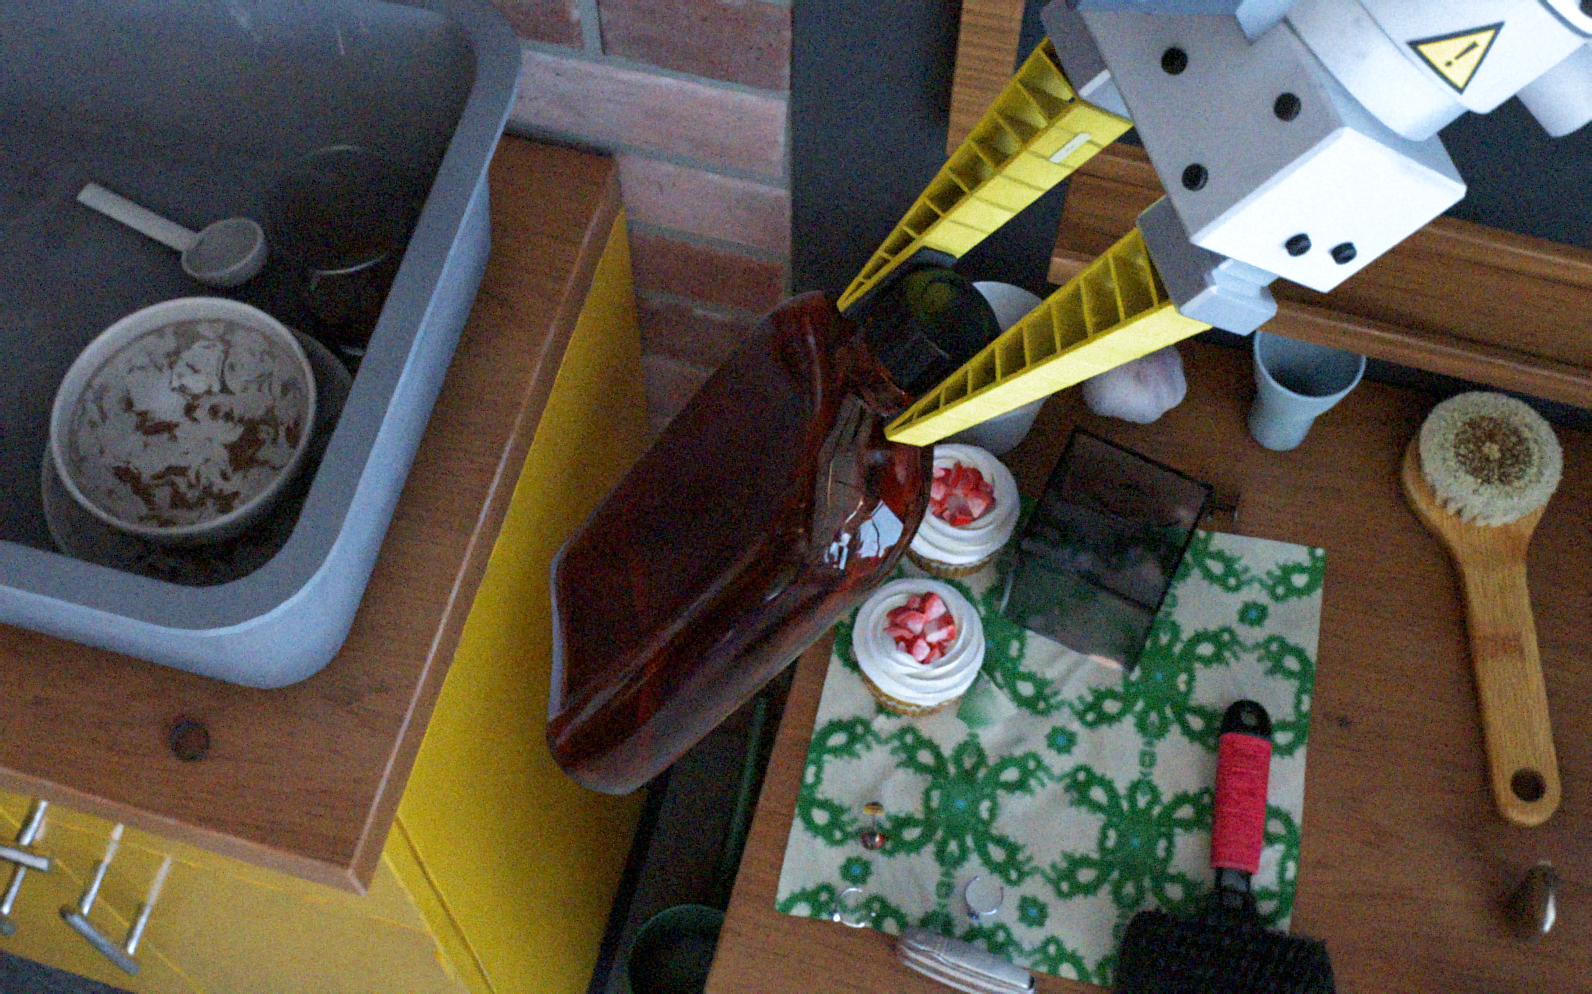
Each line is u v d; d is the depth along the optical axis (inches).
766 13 38.70
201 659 36.91
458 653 40.39
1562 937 37.61
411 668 38.40
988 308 20.67
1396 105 16.68
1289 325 37.09
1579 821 38.68
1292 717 39.76
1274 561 41.36
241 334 39.31
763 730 68.09
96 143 44.21
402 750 37.98
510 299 42.28
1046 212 41.67
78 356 38.19
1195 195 17.06
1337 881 38.21
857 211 43.54
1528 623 40.12
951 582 41.21
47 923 58.83
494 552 41.35
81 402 38.42
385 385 34.49
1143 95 17.57
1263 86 16.70
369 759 37.54
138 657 38.21
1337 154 16.41
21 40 42.43
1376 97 16.61
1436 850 38.46
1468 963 37.42
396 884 40.56
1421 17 15.95
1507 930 37.70
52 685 38.29
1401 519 41.82
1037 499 42.08
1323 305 37.27
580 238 42.99
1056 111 19.63
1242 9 16.20
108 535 38.93
